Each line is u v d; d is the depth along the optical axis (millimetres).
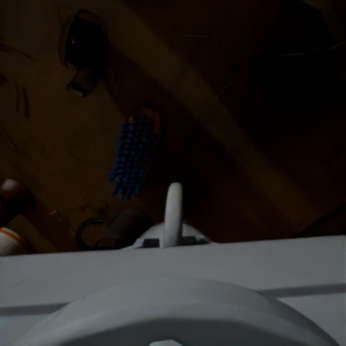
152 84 293
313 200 348
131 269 61
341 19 224
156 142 316
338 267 55
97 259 70
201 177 361
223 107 294
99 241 337
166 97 299
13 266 67
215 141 322
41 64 303
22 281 56
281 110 283
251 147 318
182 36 257
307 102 272
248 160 330
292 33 237
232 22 241
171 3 241
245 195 365
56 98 327
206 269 58
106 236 344
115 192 353
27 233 538
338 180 322
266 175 338
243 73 267
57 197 447
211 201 385
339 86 225
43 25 275
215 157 337
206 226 420
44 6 263
